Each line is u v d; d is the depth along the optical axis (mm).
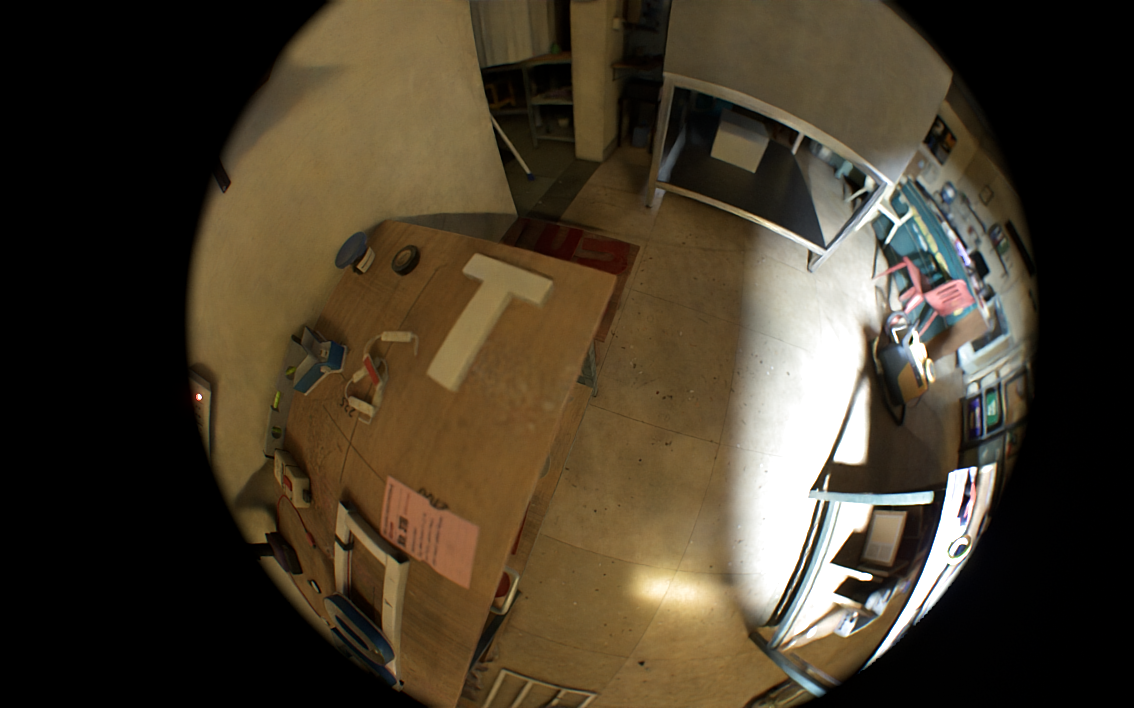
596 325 334
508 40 1249
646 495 869
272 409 162
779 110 726
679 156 1525
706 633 512
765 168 1595
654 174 1338
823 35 294
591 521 813
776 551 708
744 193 1377
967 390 874
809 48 390
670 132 2204
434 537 192
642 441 969
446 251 382
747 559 708
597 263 835
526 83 1357
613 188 1660
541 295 326
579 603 624
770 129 2770
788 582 604
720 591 638
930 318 934
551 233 892
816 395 1054
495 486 236
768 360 1139
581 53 1041
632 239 1439
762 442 961
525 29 1152
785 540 729
